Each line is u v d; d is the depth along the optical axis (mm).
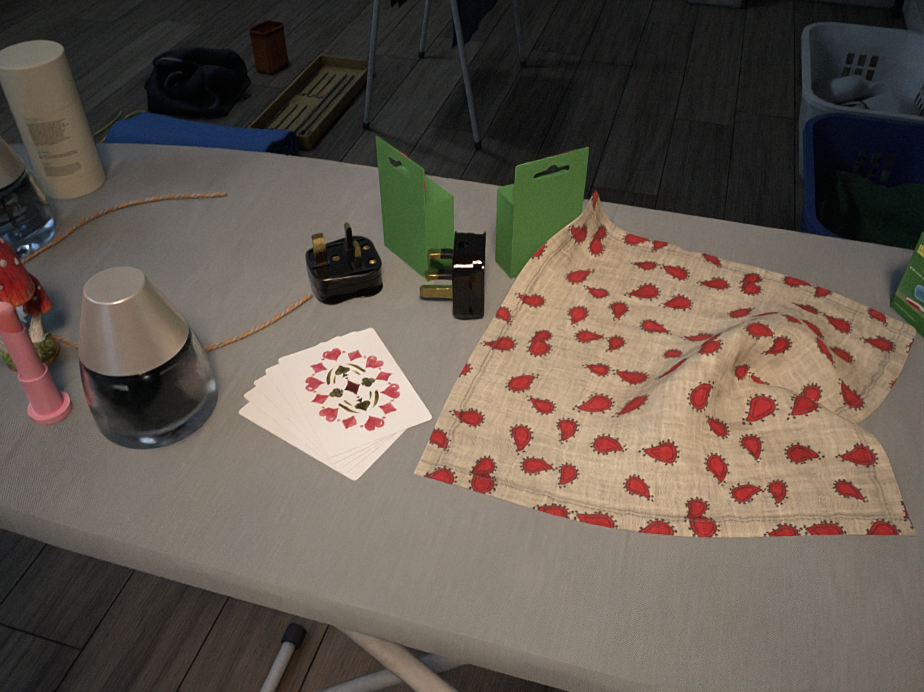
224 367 513
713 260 585
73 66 2920
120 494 442
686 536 420
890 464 452
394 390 494
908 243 1876
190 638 1337
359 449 462
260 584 405
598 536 421
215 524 428
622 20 3172
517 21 2772
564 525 426
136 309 422
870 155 2068
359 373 505
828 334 525
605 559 411
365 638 648
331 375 504
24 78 586
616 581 402
